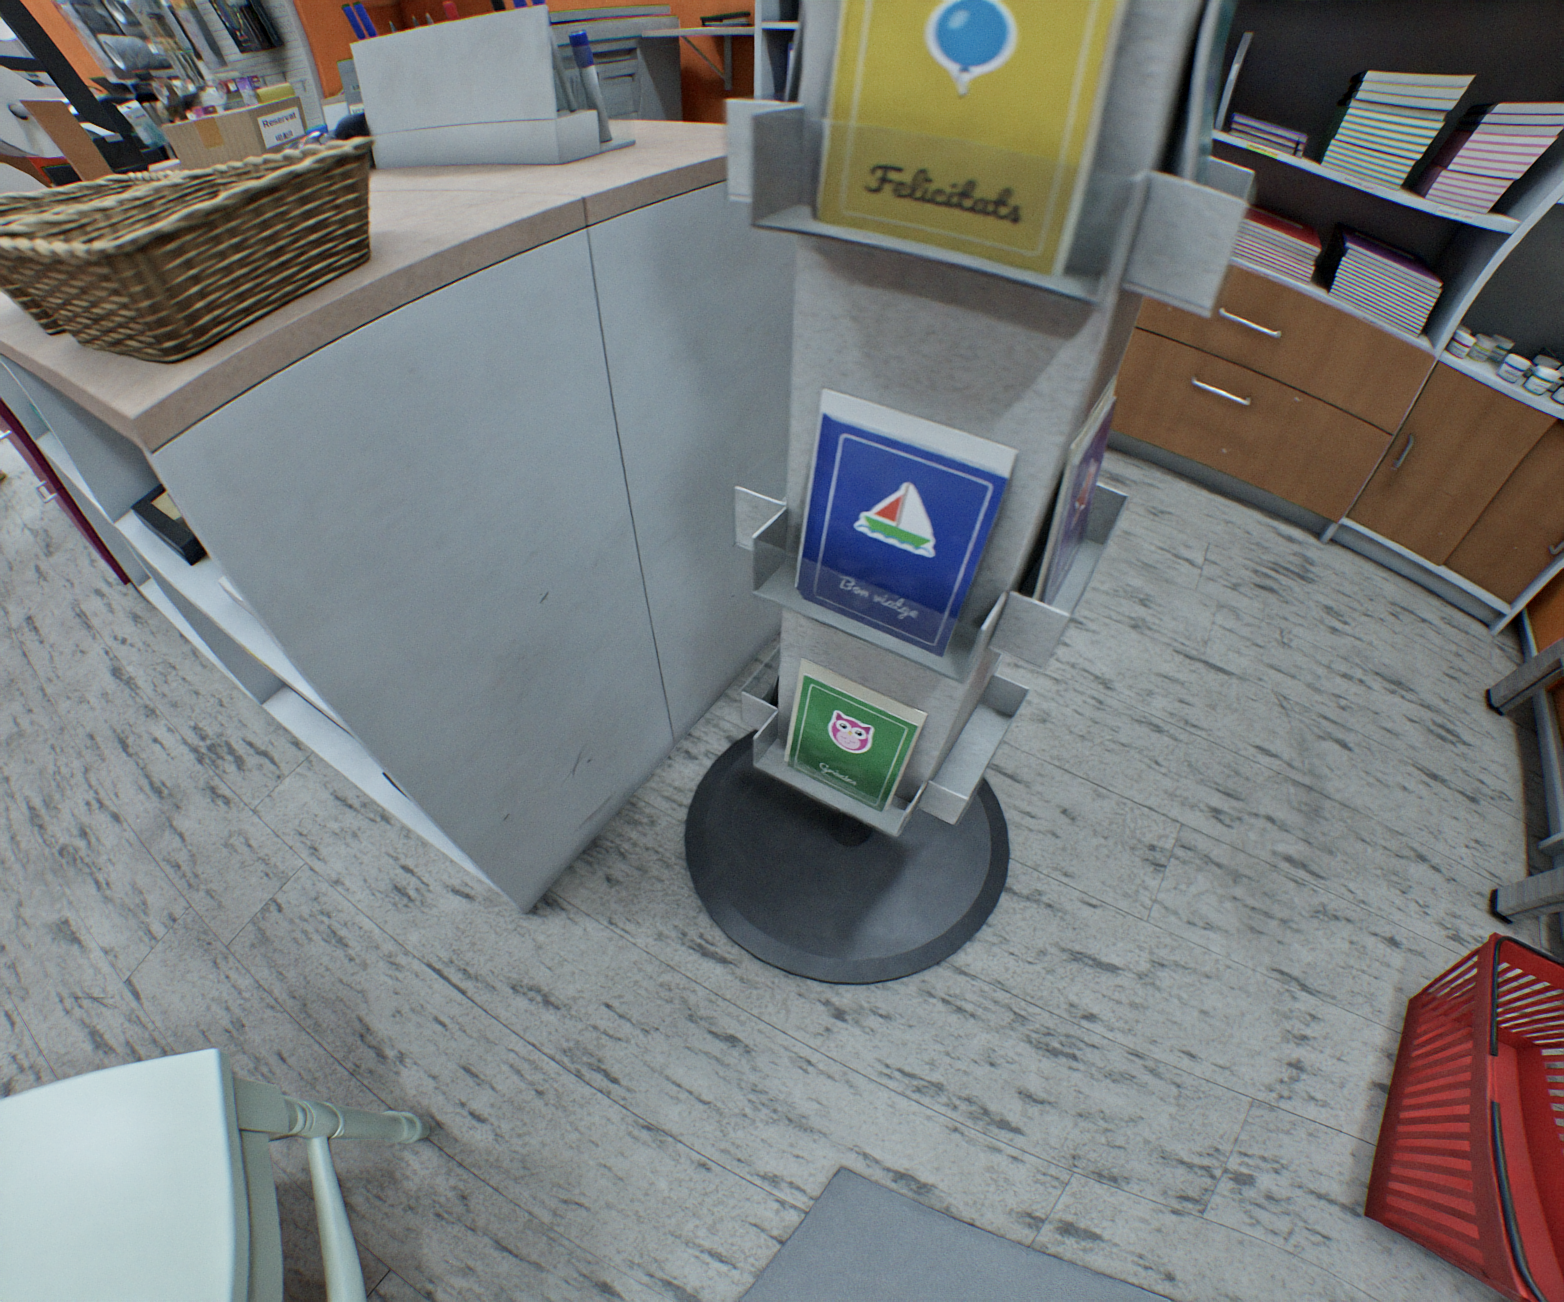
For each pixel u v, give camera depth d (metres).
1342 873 0.977
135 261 0.247
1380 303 1.049
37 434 0.906
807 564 0.490
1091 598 1.358
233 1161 0.363
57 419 0.585
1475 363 1.021
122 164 0.818
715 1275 0.658
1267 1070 0.791
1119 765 1.118
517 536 0.601
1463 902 0.918
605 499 0.682
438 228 0.427
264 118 0.788
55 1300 0.300
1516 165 0.777
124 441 0.684
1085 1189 0.714
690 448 0.763
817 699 0.635
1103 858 1.015
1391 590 1.411
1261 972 0.886
